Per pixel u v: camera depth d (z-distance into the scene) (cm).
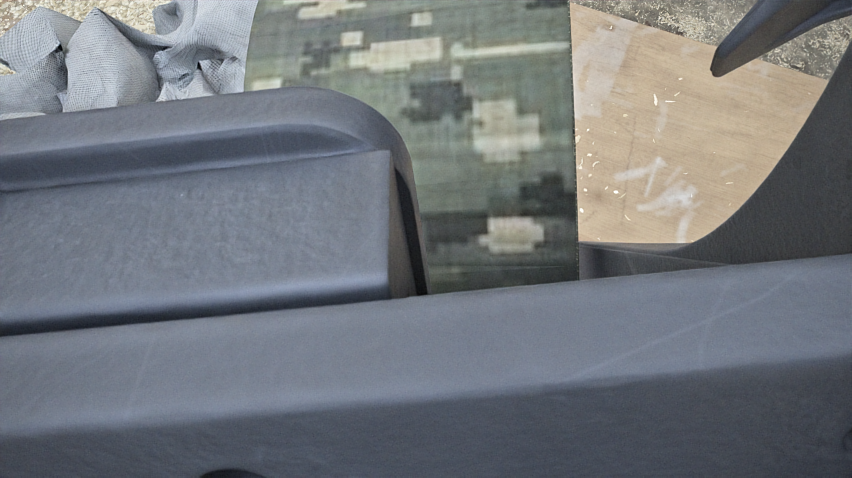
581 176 52.3
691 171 52.1
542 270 11.5
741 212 6.3
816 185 5.0
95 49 50.2
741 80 54.9
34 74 50.8
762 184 5.8
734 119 53.6
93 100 50.5
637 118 54.0
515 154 11.1
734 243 6.5
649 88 55.0
